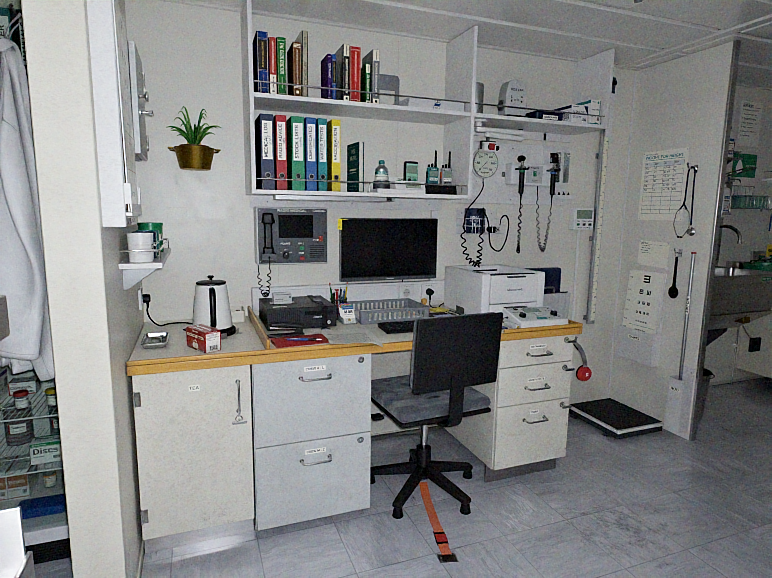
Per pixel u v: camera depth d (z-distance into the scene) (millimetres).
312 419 1913
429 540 1920
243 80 2209
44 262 1303
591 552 1864
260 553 1835
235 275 2382
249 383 1806
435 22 2305
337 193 2215
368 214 2573
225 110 2260
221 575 1722
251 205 2347
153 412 1703
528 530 1989
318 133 2169
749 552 1876
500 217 2855
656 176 2929
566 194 2995
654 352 2937
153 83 2144
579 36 2471
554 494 2246
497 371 2205
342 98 2200
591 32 2406
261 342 1941
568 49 2659
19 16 1270
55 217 1197
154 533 1764
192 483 1786
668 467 2500
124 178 1314
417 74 2556
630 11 2183
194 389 1740
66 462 1284
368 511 2100
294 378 1863
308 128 2150
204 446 1782
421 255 2519
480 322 1951
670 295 2847
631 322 3086
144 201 2198
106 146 1276
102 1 1228
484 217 2678
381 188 2346
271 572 1740
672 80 2810
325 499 1982
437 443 2726
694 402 2763
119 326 1549
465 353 1955
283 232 2327
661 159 2893
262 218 2256
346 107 2226
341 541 1908
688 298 2719
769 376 3567
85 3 1175
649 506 2163
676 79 2787
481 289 2353
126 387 1637
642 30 2371
